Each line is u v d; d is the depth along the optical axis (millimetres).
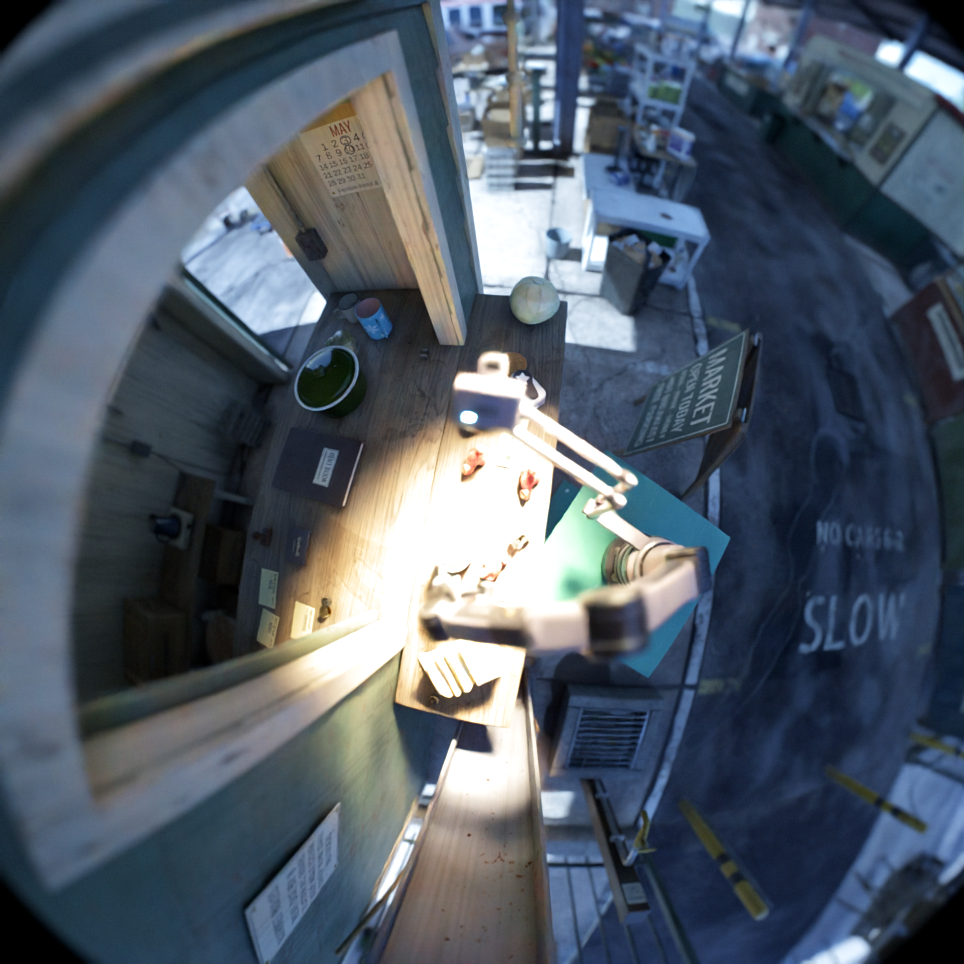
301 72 142
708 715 1361
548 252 2183
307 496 921
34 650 60
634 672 1502
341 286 1125
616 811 1255
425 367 1015
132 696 165
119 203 86
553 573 925
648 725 1272
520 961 145
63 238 62
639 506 946
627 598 312
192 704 232
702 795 1194
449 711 756
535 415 547
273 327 2360
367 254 952
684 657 1484
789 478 1647
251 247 2819
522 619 365
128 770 102
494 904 269
